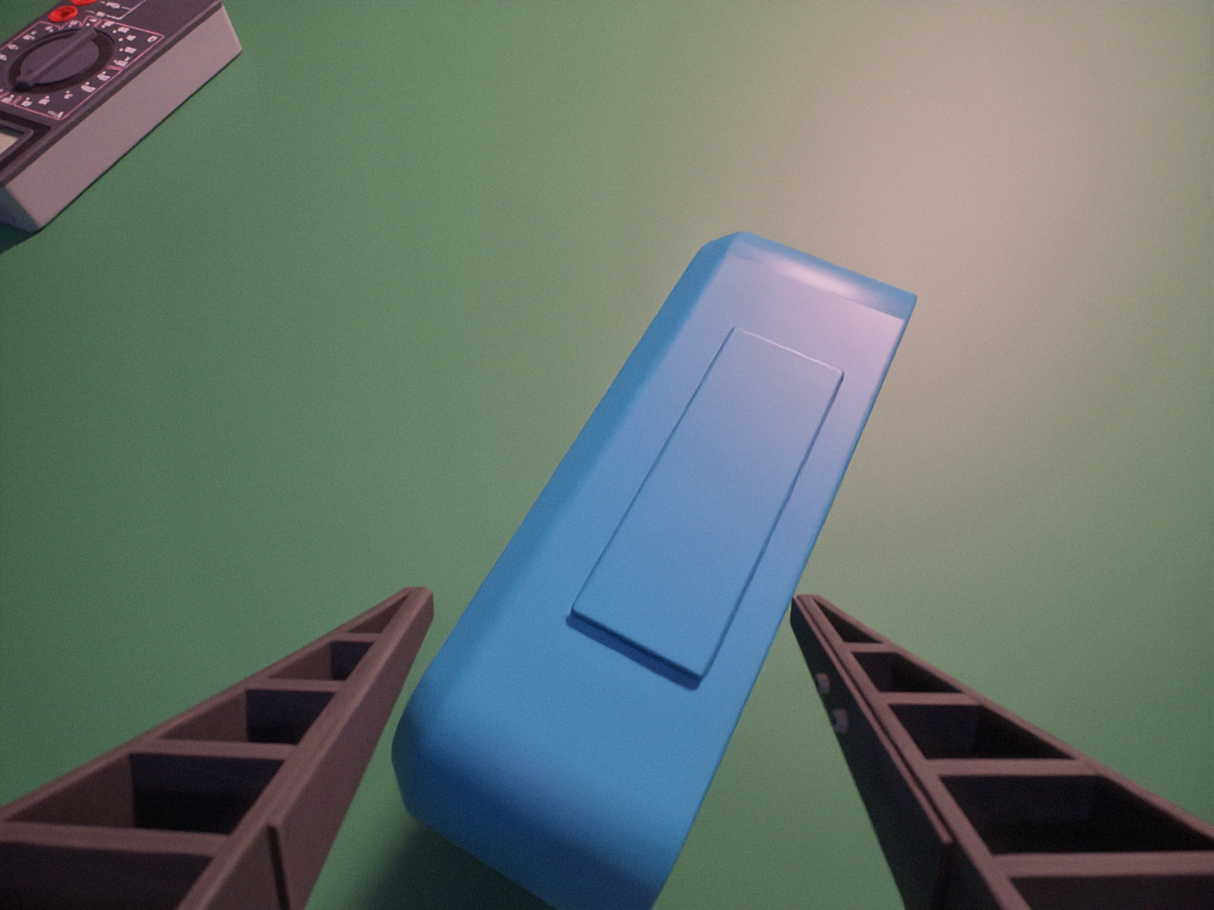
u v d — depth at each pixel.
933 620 0.188
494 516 0.204
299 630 0.188
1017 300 0.241
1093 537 0.199
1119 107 0.291
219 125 0.289
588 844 0.096
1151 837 0.072
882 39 0.314
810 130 0.283
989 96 0.294
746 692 0.104
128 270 0.251
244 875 0.065
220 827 0.082
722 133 0.283
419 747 0.103
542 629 0.109
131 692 0.180
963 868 0.066
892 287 0.145
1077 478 0.208
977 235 0.255
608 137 0.282
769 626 0.109
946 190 0.267
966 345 0.231
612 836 0.096
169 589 0.194
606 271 0.248
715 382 0.128
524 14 0.324
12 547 0.200
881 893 0.158
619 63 0.305
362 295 0.244
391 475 0.210
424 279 0.247
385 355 0.231
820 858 0.162
